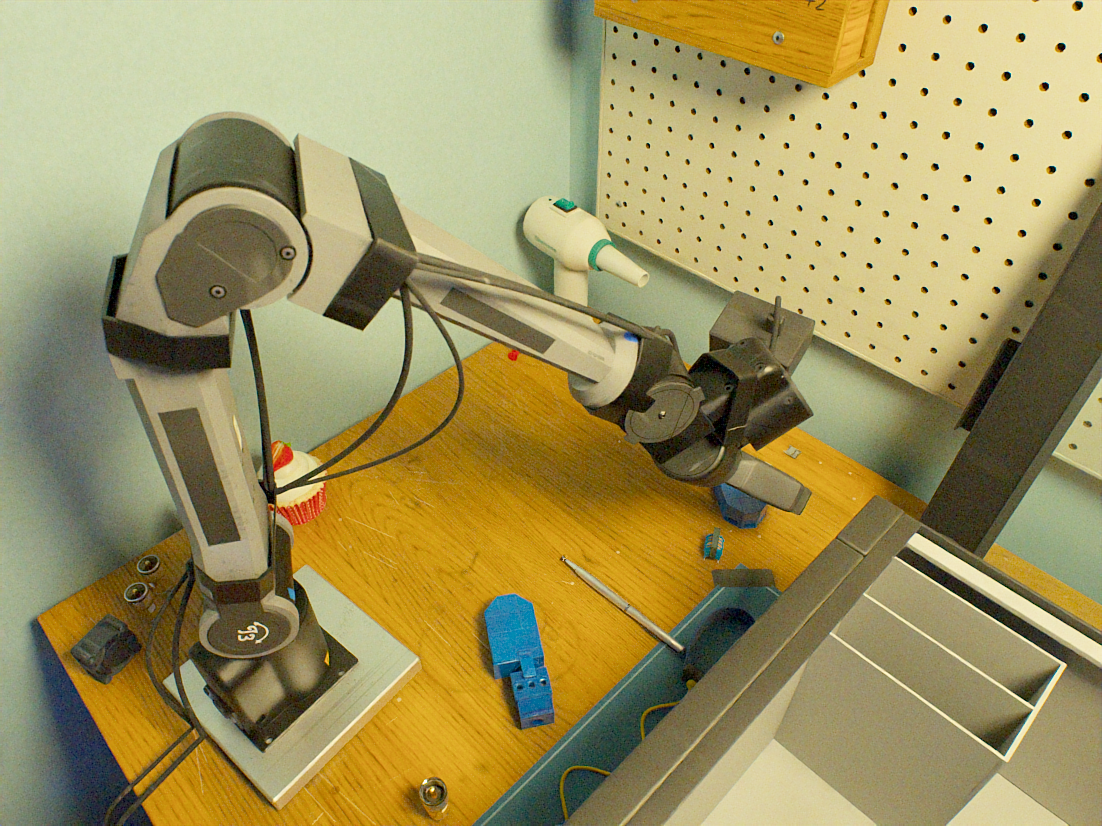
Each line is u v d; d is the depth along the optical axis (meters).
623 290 0.982
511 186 0.889
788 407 0.529
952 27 0.546
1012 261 0.619
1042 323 0.563
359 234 0.347
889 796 0.505
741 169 0.735
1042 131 0.537
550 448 0.824
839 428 0.836
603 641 0.663
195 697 0.615
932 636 0.514
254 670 0.552
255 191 0.328
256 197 0.323
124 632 0.661
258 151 0.352
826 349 0.797
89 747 0.862
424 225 0.402
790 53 0.572
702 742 0.399
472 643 0.664
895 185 0.658
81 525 0.716
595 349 0.460
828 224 0.696
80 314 0.620
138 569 0.677
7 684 0.745
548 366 0.918
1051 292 0.537
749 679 0.423
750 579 0.701
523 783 0.579
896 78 0.591
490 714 0.619
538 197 0.930
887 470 0.816
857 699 0.479
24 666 0.748
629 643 0.661
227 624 0.504
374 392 0.900
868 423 0.804
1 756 0.782
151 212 0.334
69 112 0.544
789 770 0.559
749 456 0.620
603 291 1.012
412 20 0.696
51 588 0.727
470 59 0.762
